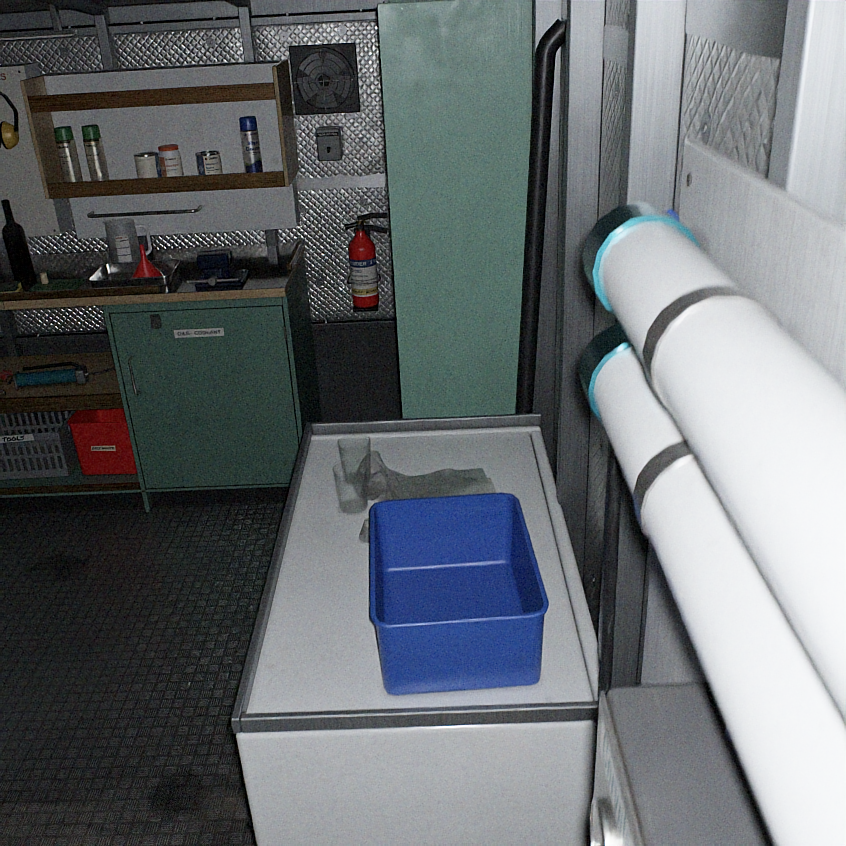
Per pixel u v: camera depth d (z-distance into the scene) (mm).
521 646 1363
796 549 364
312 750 1359
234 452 3443
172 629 2896
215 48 3358
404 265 2215
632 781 593
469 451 2114
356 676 1446
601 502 1688
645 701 655
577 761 1370
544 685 1407
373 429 2221
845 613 324
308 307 3706
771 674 432
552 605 1585
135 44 3348
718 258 727
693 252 661
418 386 2360
